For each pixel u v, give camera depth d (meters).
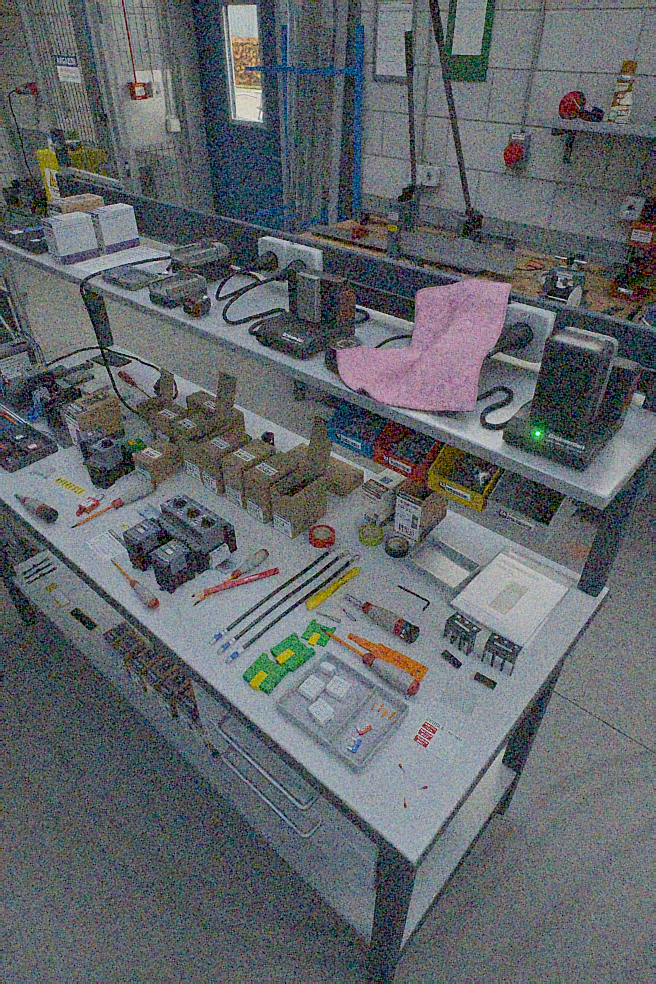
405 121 3.043
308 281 1.048
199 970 1.427
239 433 1.397
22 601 2.162
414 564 1.197
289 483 1.283
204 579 1.186
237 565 1.216
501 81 2.664
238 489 1.328
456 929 1.493
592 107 2.483
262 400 3.580
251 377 3.812
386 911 1.052
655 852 1.632
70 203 1.462
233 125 4.001
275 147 3.855
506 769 1.555
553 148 2.651
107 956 1.448
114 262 1.467
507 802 1.646
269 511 1.306
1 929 1.490
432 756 0.901
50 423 1.625
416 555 1.235
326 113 3.230
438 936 1.481
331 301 1.054
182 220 1.463
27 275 5.336
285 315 1.119
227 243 1.394
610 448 0.830
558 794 1.754
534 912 1.521
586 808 1.723
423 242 2.711
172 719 1.660
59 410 1.616
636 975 1.421
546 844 1.647
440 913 1.519
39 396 1.710
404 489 1.255
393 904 1.012
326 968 1.430
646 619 2.271
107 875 1.585
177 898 1.544
